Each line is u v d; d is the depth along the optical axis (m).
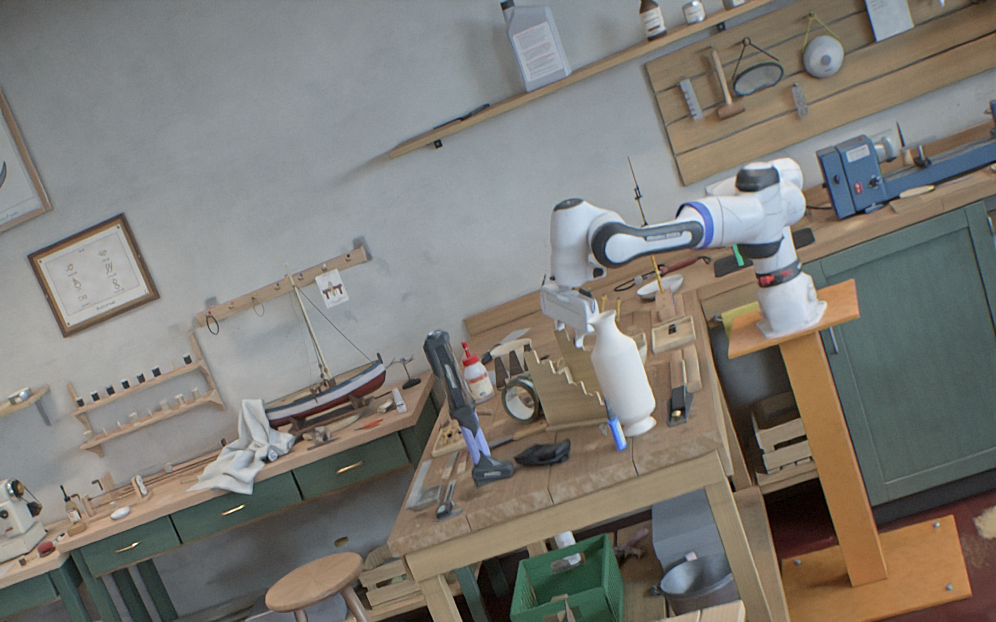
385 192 4.633
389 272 4.727
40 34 4.632
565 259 3.292
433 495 3.297
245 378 4.948
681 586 3.558
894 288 3.997
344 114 4.564
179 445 5.082
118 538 4.707
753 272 4.041
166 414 4.912
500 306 4.686
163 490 4.826
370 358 4.846
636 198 3.926
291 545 5.151
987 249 3.909
